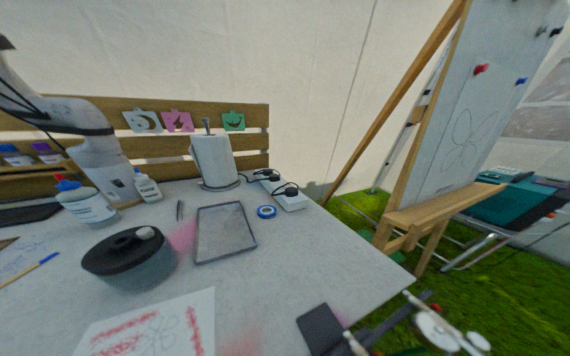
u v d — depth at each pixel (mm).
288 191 408
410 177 341
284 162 1036
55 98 289
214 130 744
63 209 407
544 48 365
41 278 237
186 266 260
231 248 294
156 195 433
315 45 705
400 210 386
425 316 133
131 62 517
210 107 512
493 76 317
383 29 785
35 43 428
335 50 752
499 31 268
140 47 506
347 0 655
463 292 783
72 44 453
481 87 315
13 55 426
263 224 363
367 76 906
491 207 662
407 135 1363
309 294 222
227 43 584
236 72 647
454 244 1083
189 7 499
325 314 196
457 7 347
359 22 723
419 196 399
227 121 544
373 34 780
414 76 456
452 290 788
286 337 178
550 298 758
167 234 328
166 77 572
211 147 437
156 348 168
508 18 264
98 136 333
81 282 233
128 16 463
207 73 611
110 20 455
